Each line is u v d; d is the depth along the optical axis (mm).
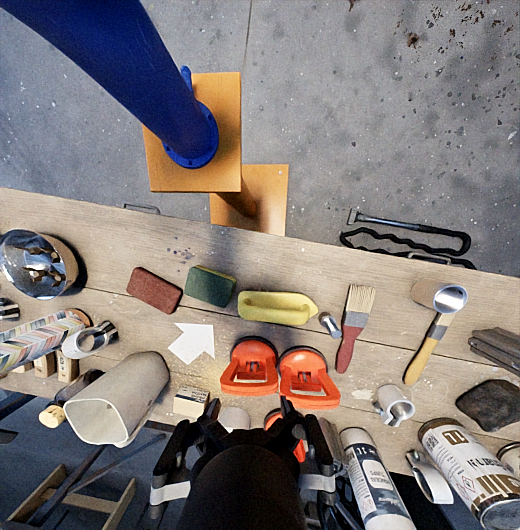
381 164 961
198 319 374
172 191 369
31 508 1671
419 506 1233
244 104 939
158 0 856
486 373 355
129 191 1104
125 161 1059
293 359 357
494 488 283
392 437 418
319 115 926
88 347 418
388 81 868
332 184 1005
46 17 125
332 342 363
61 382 456
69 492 938
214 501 76
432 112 886
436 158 935
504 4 770
